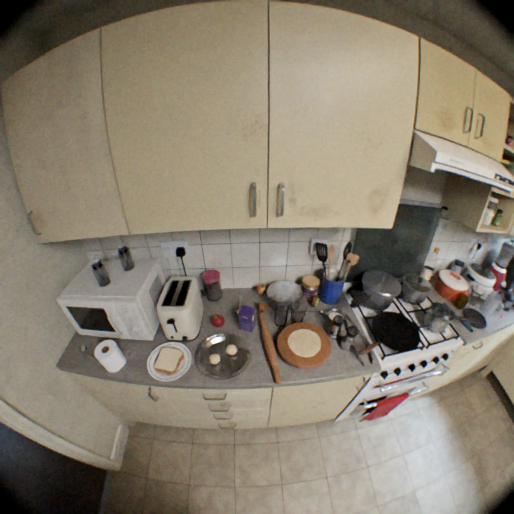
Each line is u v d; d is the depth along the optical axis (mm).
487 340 896
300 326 935
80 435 726
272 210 663
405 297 1077
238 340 905
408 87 442
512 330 940
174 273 1164
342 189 632
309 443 1168
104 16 419
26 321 595
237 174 595
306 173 602
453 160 457
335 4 473
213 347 884
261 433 1249
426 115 485
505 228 768
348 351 849
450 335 870
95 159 524
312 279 1139
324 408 1025
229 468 1032
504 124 442
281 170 595
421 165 525
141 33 340
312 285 1096
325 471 987
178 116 492
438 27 444
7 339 478
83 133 473
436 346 830
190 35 366
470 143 517
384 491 787
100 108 443
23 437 816
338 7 480
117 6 405
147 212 639
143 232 676
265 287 1161
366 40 373
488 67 490
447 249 1175
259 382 748
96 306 755
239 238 1067
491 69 490
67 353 772
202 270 1162
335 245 1118
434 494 643
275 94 476
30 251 646
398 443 1054
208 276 1072
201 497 849
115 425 1058
